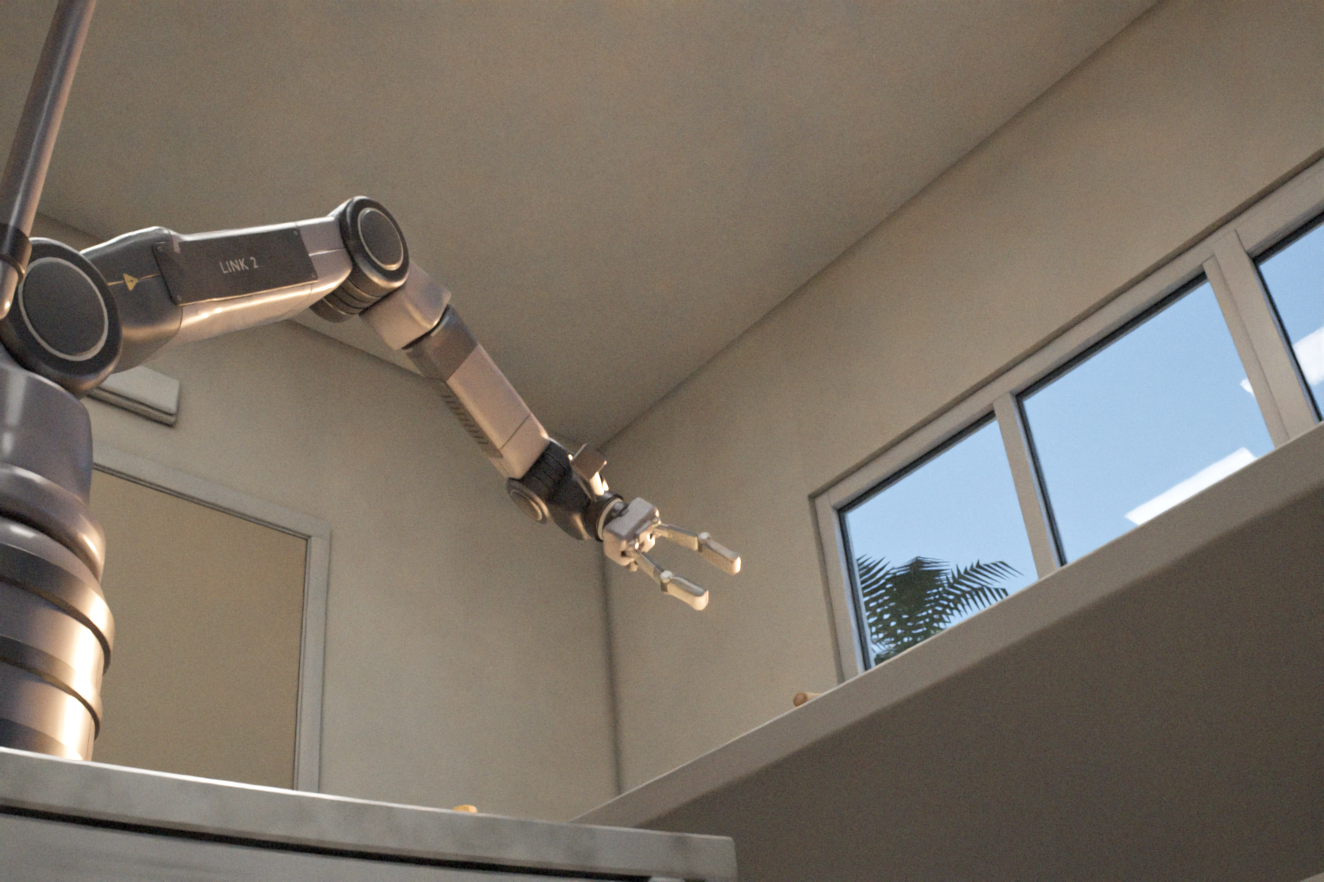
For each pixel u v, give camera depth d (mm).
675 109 2915
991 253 2943
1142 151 2663
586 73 2804
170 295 789
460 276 3324
